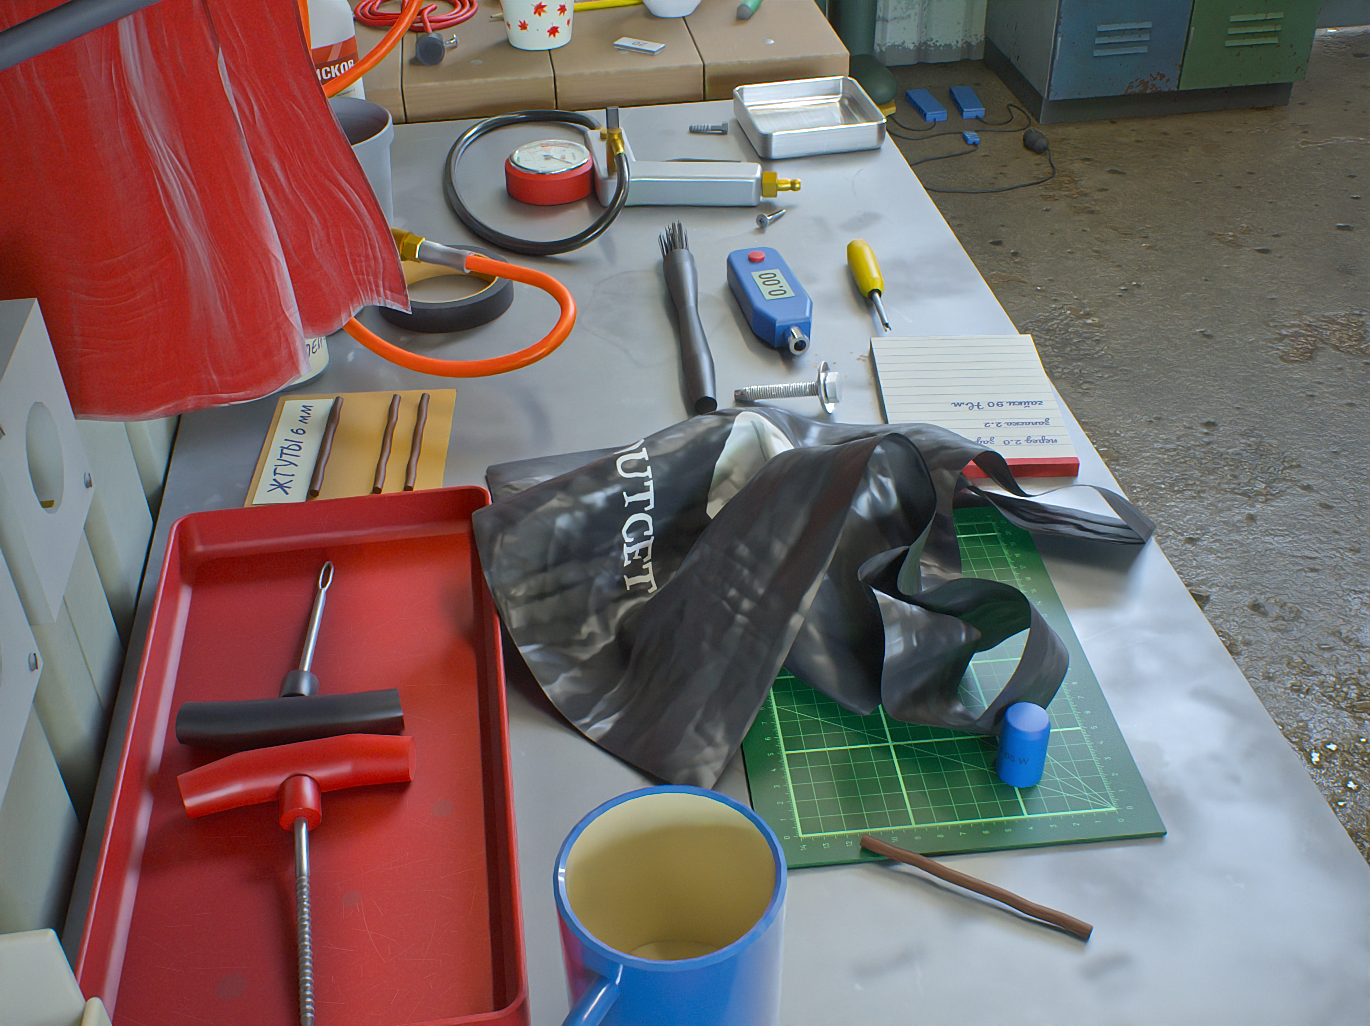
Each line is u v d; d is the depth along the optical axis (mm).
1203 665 732
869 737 693
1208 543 2192
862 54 3597
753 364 969
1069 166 3270
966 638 685
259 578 795
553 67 1359
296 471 876
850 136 1226
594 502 745
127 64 565
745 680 684
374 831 652
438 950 601
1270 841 643
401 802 665
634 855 565
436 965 595
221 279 596
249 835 651
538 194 1160
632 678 722
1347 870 629
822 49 1379
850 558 723
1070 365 2600
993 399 913
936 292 1042
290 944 604
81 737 683
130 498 805
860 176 1200
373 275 686
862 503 726
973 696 714
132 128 579
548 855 644
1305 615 2059
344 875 632
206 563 806
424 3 1508
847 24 3567
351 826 654
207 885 630
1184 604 769
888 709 681
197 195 577
